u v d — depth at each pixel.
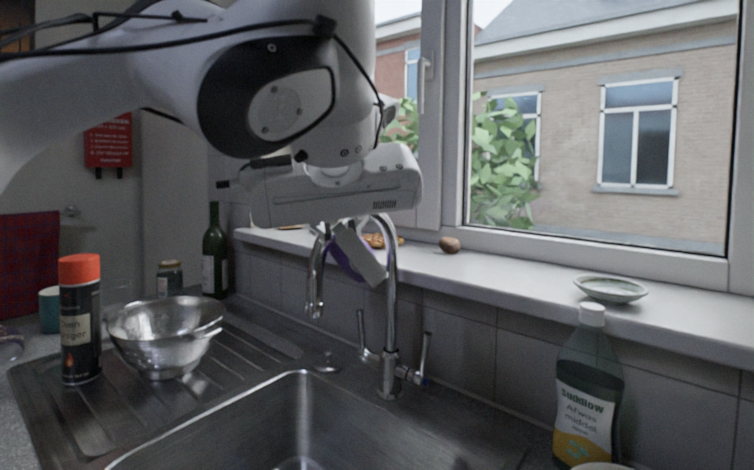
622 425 0.539
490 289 0.618
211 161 1.280
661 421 0.510
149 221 1.674
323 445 0.726
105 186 1.617
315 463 0.735
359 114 0.336
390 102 0.405
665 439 0.507
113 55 0.283
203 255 1.131
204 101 0.234
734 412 0.462
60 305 0.697
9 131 0.243
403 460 0.608
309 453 0.747
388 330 0.673
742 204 0.588
